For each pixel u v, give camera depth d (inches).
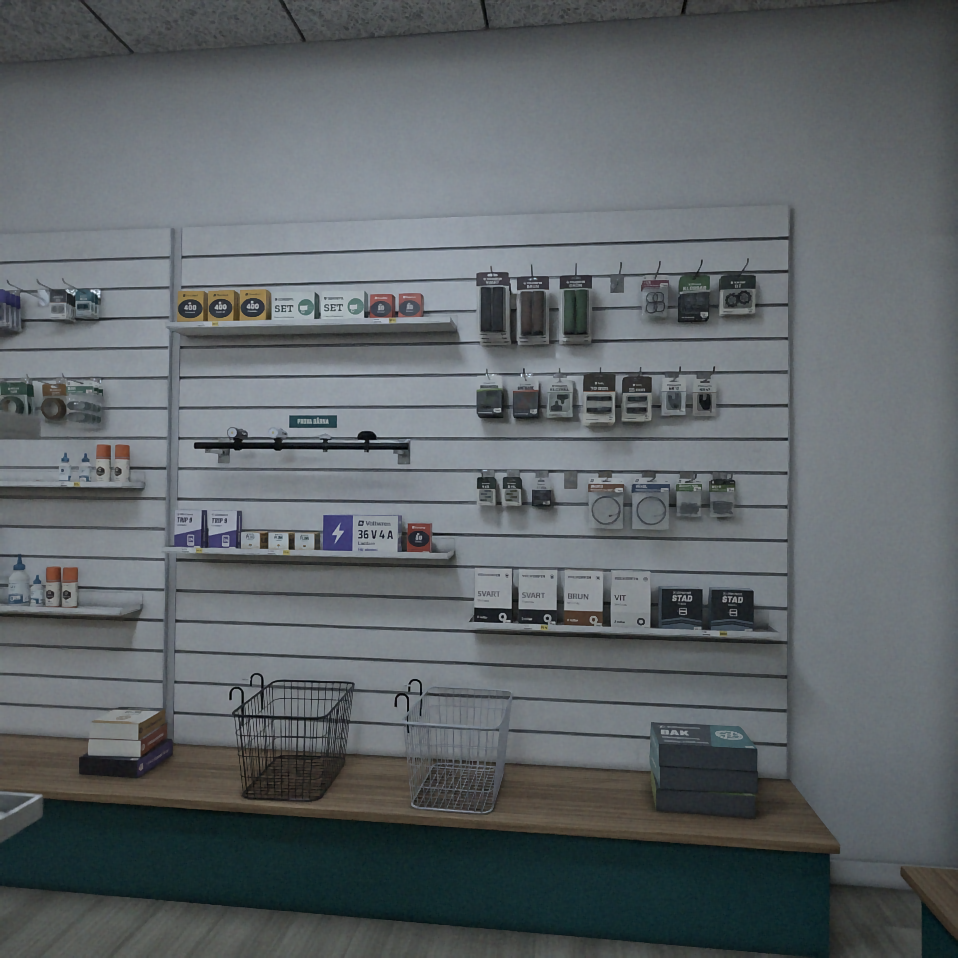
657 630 79.25
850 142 83.19
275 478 90.41
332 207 90.87
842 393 82.82
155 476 92.44
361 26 88.27
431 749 84.78
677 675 83.85
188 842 76.85
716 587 81.56
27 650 94.26
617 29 86.78
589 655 85.16
